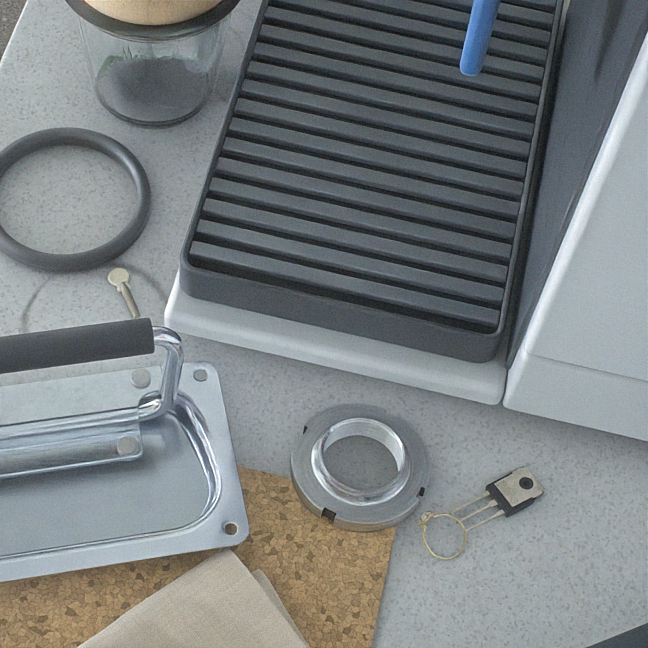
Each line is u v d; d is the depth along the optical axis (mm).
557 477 646
